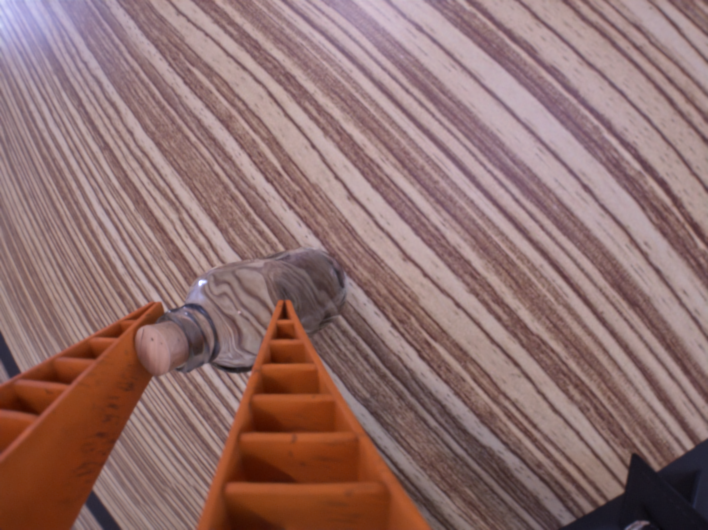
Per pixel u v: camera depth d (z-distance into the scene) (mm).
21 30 292
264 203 210
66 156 273
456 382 184
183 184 229
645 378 152
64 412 77
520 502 178
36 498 63
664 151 141
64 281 290
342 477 74
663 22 133
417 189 180
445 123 173
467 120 169
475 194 172
